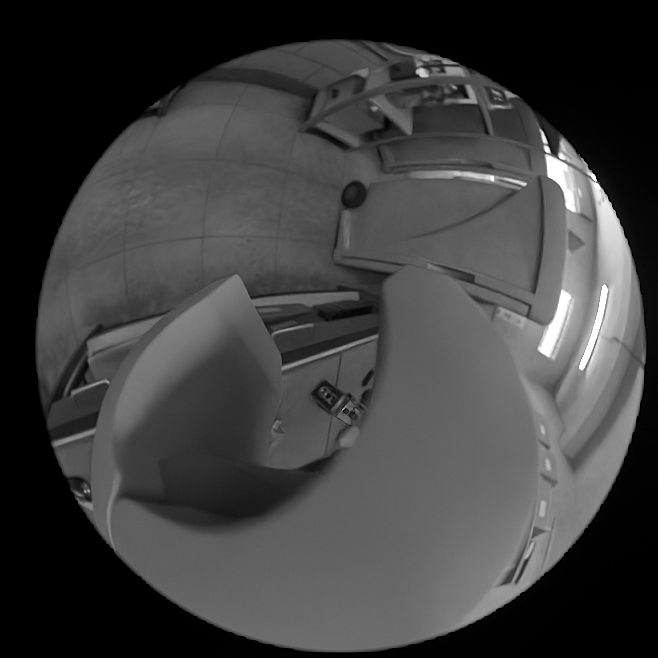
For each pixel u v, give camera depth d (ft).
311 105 1.395
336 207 3.252
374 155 3.024
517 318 6.492
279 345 1.305
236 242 2.332
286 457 1.118
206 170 1.342
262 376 0.262
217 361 0.174
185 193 1.344
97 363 0.735
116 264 1.004
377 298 3.583
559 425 3.224
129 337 1.195
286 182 2.311
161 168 0.789
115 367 0.963
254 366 0.241
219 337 0.173
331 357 1.015
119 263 1.043
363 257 3.238
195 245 1.887
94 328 0.863
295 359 0.887
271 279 3.090
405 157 2.758
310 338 1.479
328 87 0.964
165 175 0.921
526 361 6.507
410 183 2.194
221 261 2.306
